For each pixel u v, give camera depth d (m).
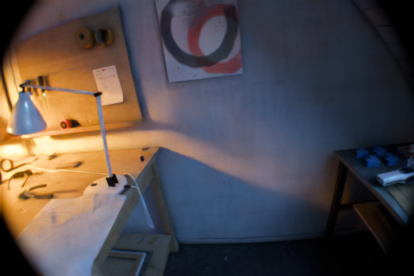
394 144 1.021
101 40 0.958
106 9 0.936
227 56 0.964
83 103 1.118
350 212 1.295
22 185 0.902
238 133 1.139
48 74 1.065
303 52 0.941
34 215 0.682
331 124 1.068
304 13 0.871
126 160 1.073
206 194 1.330
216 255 1.404
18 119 0.667
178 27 0.930
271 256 1.331
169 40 0.957
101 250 0.647
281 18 0.891
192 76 1.016
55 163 1.151
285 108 1.059
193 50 0.967
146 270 1.118
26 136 1.244
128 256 1.197
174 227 1.482
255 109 1.076
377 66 0.920
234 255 1.384
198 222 1.438
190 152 1.215
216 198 1.336
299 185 1.240
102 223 0.625
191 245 1.515
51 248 0.526
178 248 1.494
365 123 1.045
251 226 1.410
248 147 1.168
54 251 0.514
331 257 1.229
